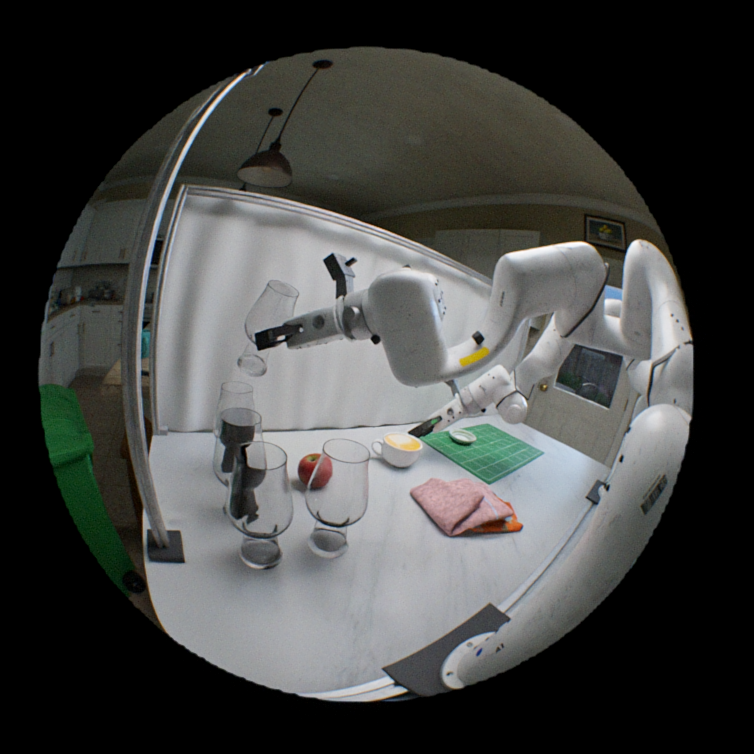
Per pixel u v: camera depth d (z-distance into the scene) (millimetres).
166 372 548
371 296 309
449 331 973
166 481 416
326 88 1084
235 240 546
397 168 2290
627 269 226
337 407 835
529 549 422
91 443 477
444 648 191
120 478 1198
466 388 715
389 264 771
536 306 285
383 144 1858
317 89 1094
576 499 607
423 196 2873
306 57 618
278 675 143
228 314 597
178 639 121
